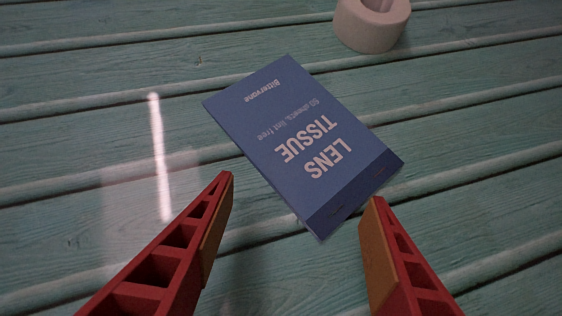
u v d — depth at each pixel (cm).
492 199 15.5
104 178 13.6
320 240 13.4
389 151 15.7
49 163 13.6
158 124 15.3
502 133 17.8
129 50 17.4
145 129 15.0
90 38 17.4
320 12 21.1
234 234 13.1
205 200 9.0
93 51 17.0
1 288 11.1
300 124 15.8
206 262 8.2
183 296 6.7
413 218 14.5
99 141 14.4
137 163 14.1
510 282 13.5
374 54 19.7
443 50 20.7
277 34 19.5
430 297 7.0
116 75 16.4
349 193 14.3
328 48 19.5
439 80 19.3
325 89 17.2
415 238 14.0
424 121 17.5
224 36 18.8
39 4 18.2
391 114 17.4
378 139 16.0
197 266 7.6
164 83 16.5
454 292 13.0
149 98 15.9
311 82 17.3
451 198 15.2
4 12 17.6
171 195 13.6
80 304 11.2
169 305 5.9
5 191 12.8
